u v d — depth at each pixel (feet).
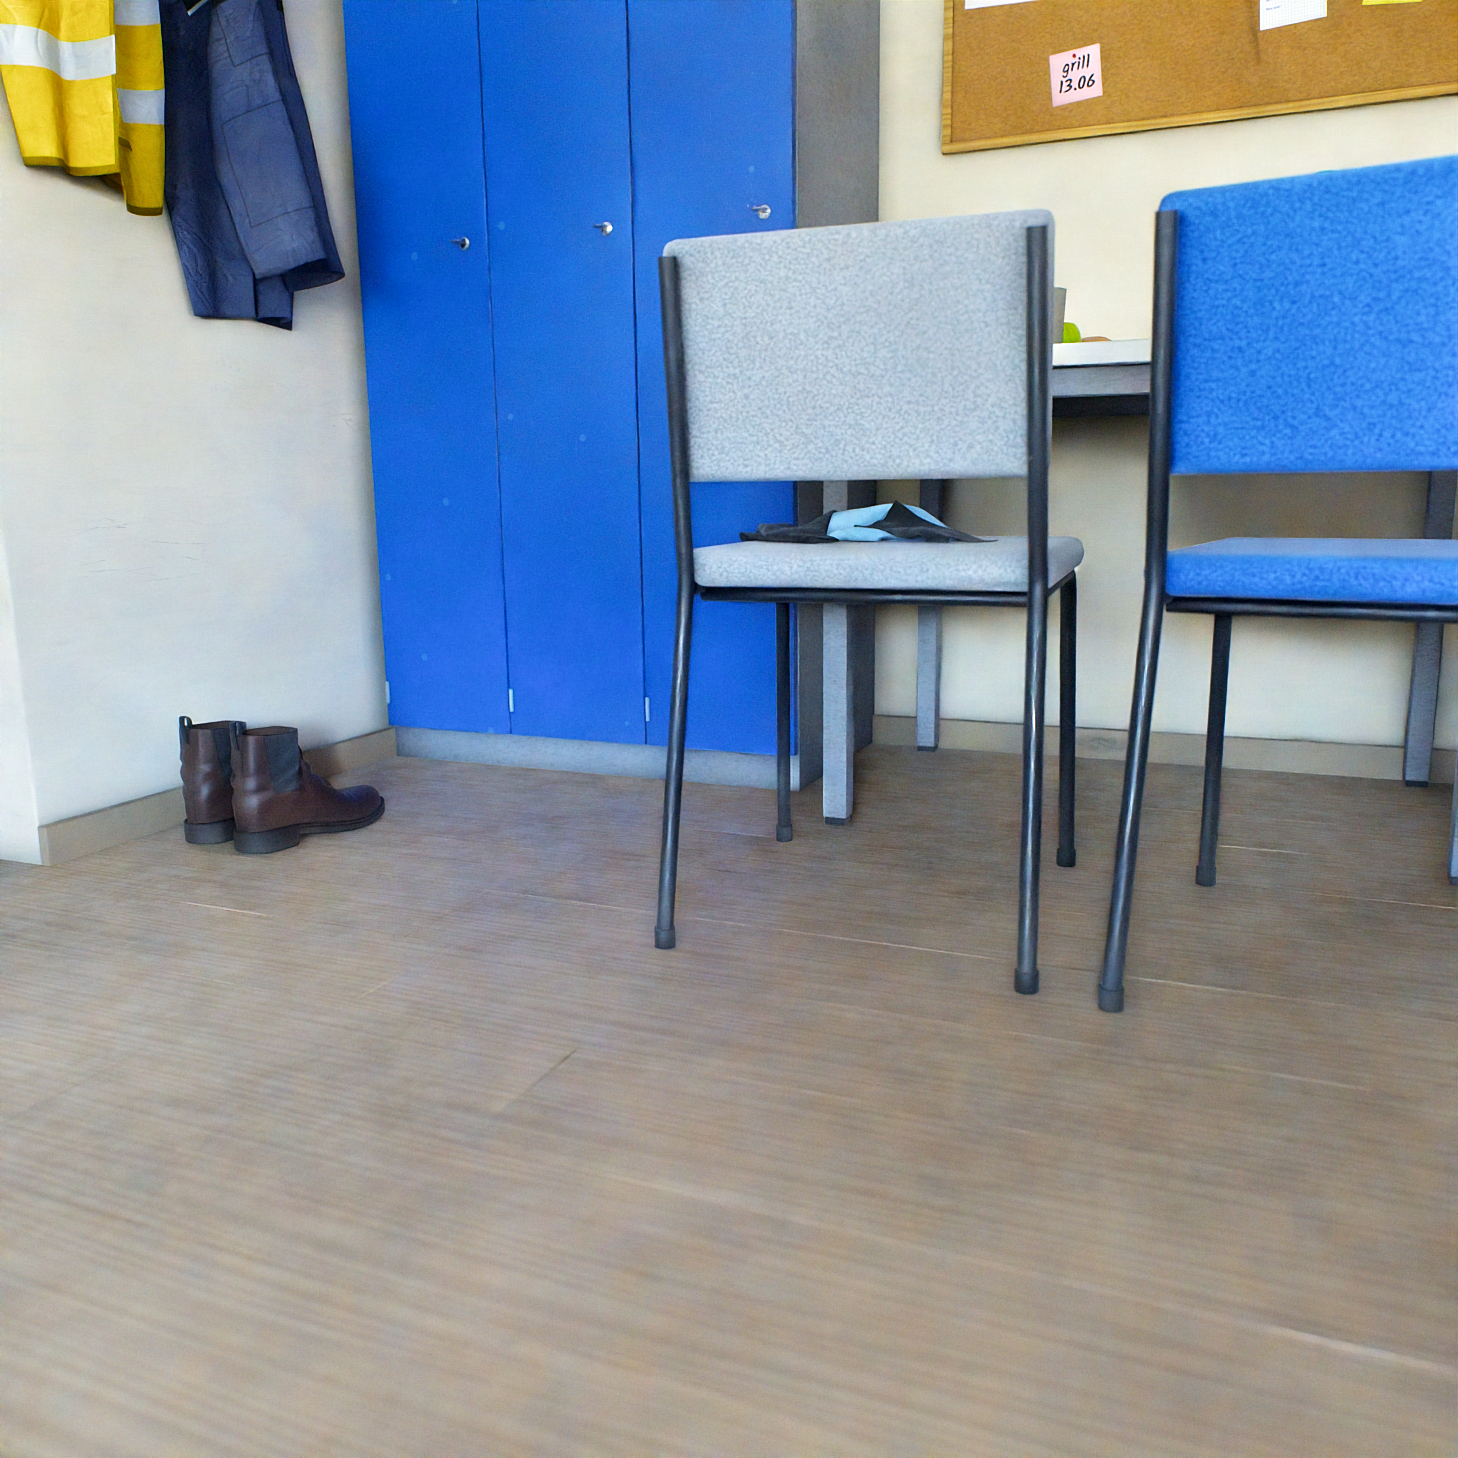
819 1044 4.046
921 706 8.384
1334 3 6.943
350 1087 3.799
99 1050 4.076
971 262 4.184
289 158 6.626
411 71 7.494
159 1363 2.602
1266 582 4.036
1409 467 3.746
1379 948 4.805
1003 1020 4.206
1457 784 5.474
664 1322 2.710
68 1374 2.573
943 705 8.565
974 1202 3.145
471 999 4.441
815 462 4.582
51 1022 4.297
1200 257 3.863
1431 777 7.409
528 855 6.176
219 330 6.960
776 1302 2.771
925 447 4.429
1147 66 7.362
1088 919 5.165
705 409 4.663
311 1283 2.859
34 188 5.877
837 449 4.539
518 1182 3.265
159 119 6.185
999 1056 3.944
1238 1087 3.722
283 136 6.608
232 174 6.643
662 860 4.887
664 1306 2.763
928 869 5.864
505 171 7.363
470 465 7.810
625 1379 2.537
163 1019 4.309
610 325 7.267
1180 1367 2.551
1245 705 7.797
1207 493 7.672
